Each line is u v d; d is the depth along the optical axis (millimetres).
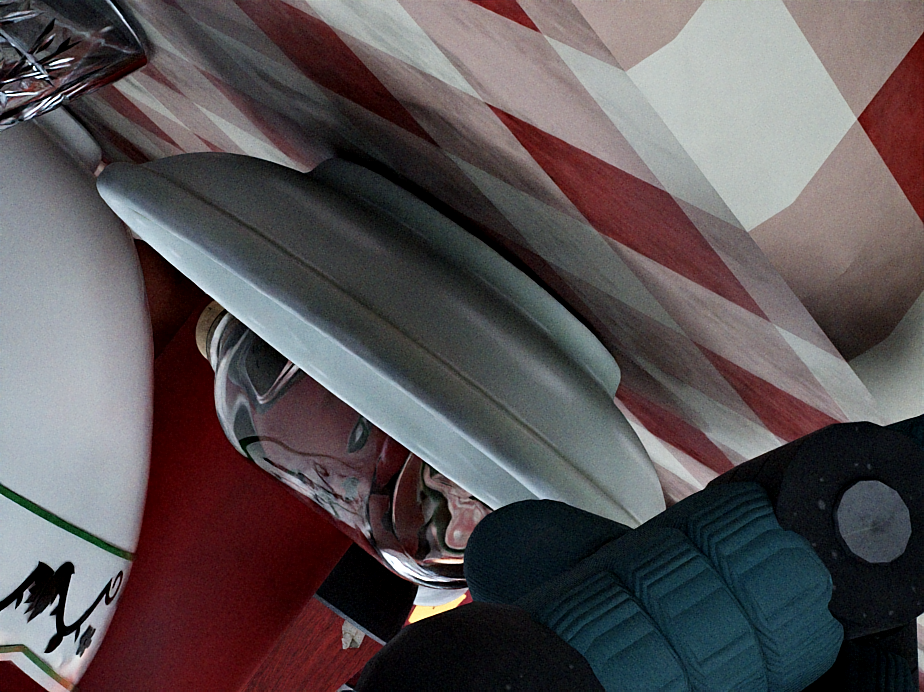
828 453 172
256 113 312
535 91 192
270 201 266
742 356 236
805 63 178
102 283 475
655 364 277
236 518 595
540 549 217
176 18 285
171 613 592
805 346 211
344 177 285
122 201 276
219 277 329
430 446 340
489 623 160
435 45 202
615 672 160
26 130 463
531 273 278
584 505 260
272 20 243
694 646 163
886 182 193
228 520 594
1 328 436
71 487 462
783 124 180
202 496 593
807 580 168
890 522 172
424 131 242
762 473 175
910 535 173
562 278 266
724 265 203
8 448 437
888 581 171
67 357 456
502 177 236
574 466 261
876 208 194
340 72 244
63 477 457
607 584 164
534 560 217
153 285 652
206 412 598
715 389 264
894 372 209
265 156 347
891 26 184
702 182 182
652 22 165
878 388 210
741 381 249
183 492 594
